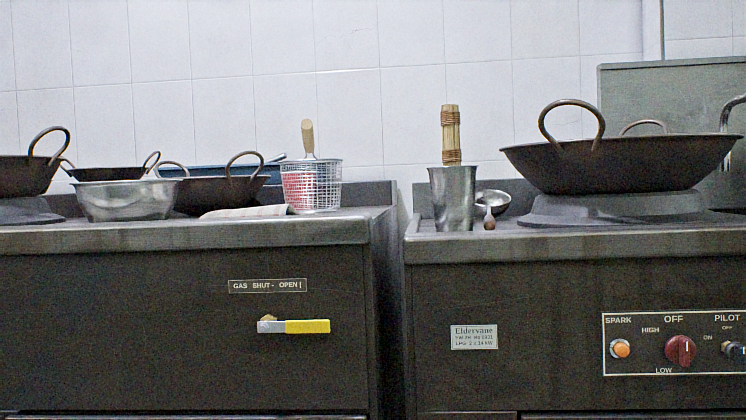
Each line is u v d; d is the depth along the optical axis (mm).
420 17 1840
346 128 1879
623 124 1612
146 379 1007
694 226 940
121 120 1948
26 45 1966
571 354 977
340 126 1881
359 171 1883
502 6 1815
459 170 1078
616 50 1790
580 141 1050
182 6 1909
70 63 1955
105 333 1010
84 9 1941
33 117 1977
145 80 1933
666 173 1064
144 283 999
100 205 1088
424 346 1000
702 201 1139
